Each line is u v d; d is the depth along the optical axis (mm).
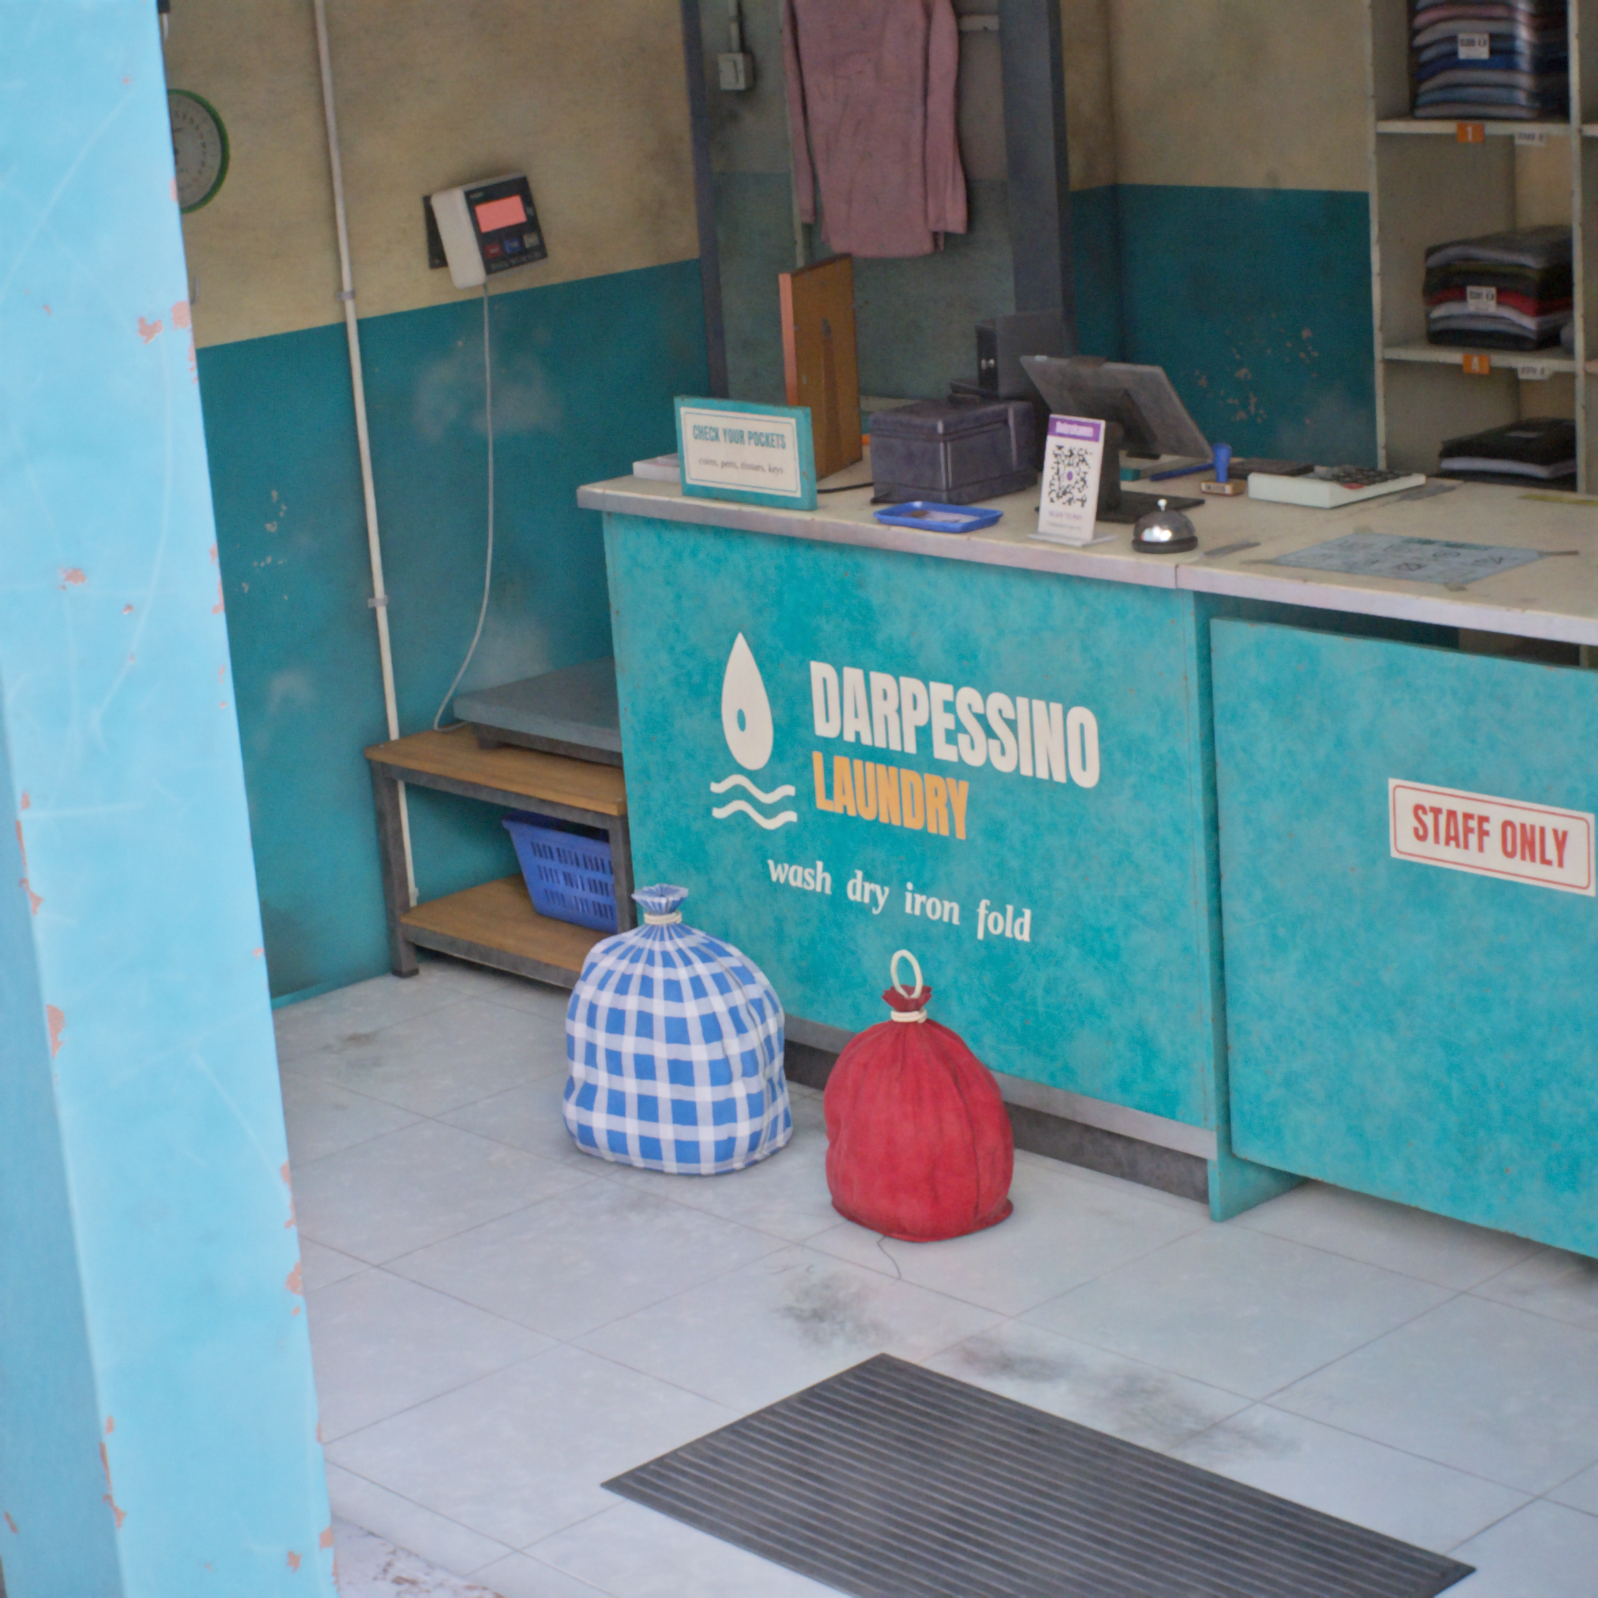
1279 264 6767
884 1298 4581
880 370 7628
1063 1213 4814
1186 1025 4701
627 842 5502
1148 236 6989
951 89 7120
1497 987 4332
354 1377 4459
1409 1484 3975
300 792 5876
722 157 7834
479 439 6025
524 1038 5675
